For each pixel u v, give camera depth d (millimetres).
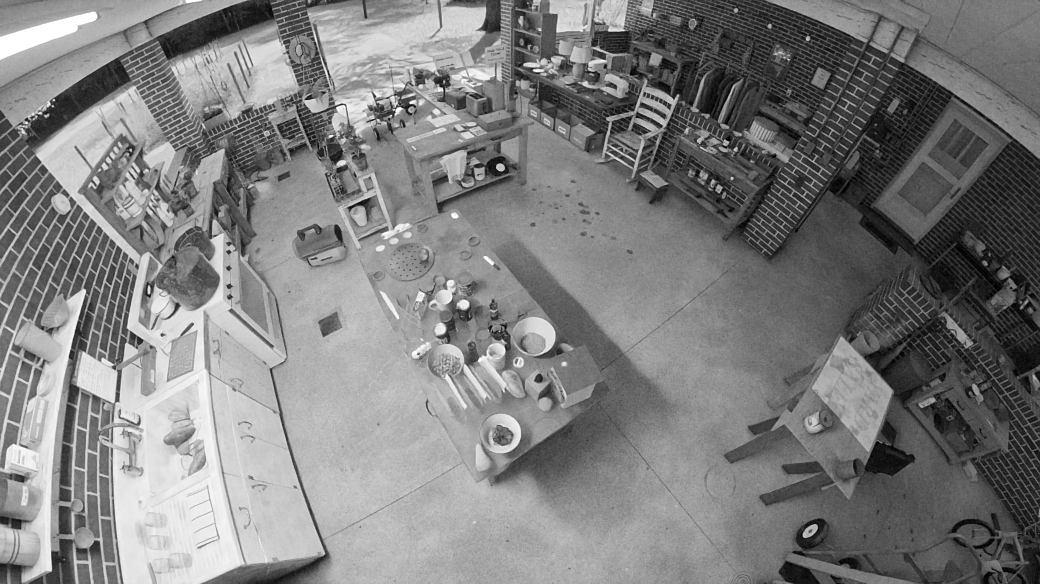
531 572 1669
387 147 4381
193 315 1638
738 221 3137
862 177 3881
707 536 1744
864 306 2607
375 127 4794
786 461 1990
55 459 650
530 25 4710
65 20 303
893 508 1631
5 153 651
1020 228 1940
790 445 2058
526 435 1344
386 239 2008
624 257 3159
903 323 2042
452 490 1957
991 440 1332
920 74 2447
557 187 3793
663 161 4110
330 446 2074
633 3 5736
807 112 4012
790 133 4643
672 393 2356
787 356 2517
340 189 2732
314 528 1652
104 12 679
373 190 2834
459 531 1807
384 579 1600
